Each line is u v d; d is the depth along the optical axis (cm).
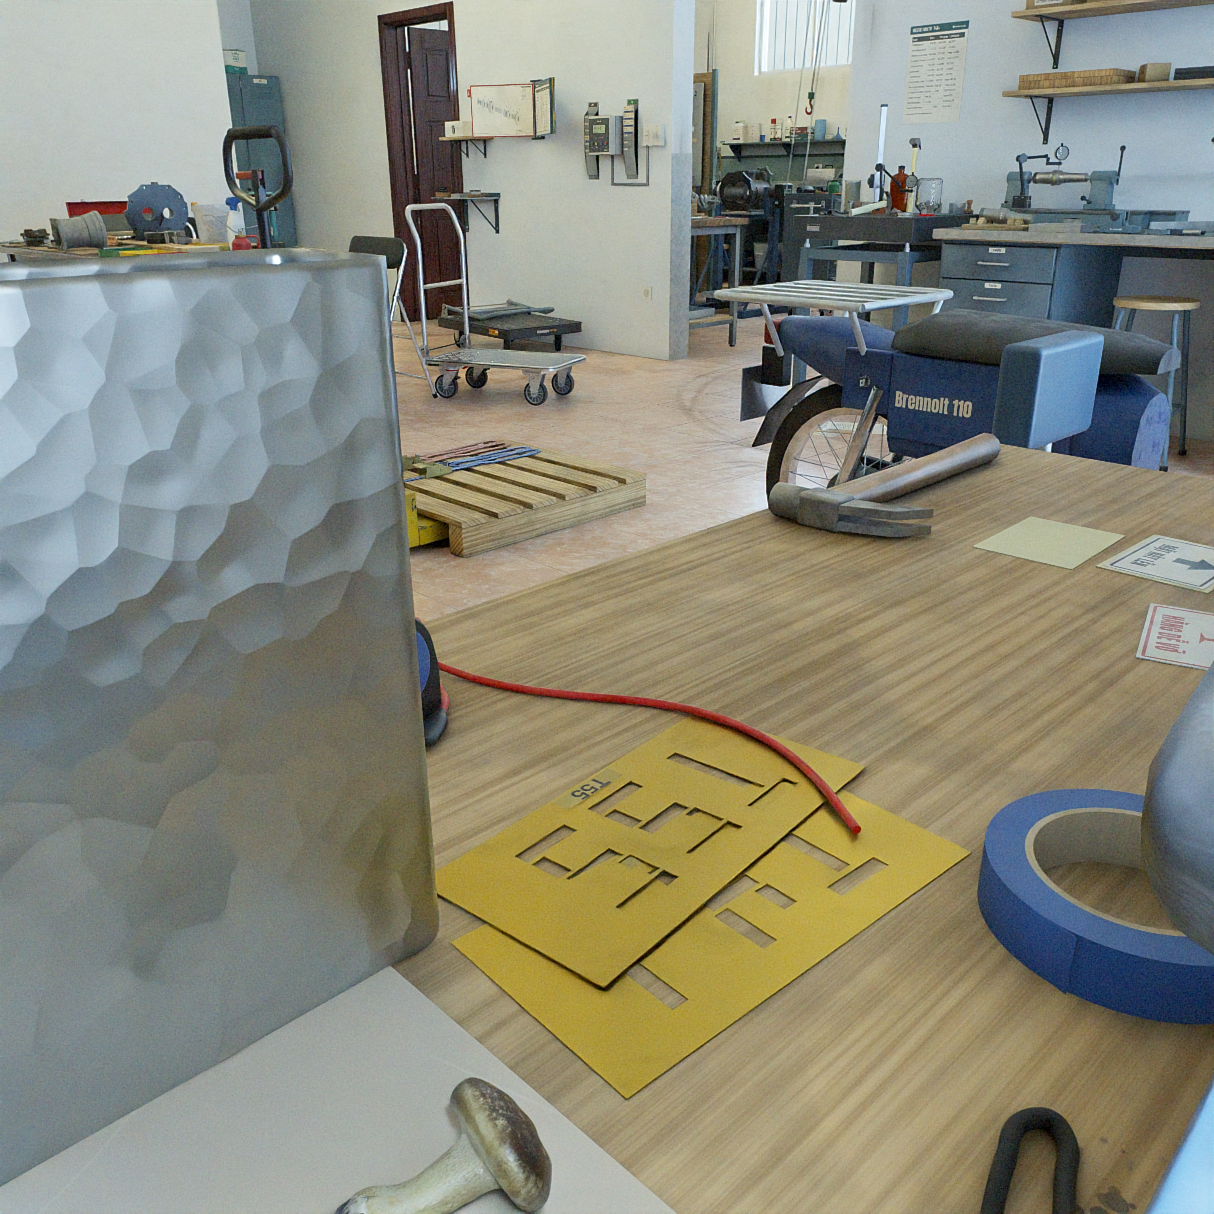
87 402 26.8
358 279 31.1
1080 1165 31.5
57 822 29.1
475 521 324.4
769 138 1126.9
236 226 527.8
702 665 64.0
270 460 30.6
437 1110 33.3
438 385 562.1
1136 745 54.6
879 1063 35.2
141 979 32.1
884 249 531.1
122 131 703.7
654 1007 37.6
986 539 85.4
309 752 34.4
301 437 31.1
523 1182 28.3
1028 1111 32.5
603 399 556.6
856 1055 35.5
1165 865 6.5
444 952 40.4
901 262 468.8
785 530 88.2
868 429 250.7
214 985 34.0
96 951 30.8
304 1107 33.4
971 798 50.1
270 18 886.2
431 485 359.8
